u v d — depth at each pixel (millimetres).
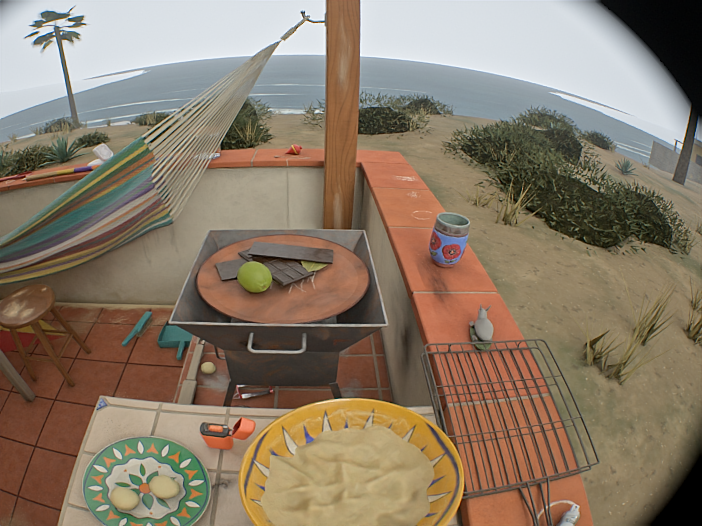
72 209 1438
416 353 827
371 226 1451
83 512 414
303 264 831
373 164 1512
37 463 1217
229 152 1671
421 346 792
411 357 866
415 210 1143
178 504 442
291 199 1688
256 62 1141
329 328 685
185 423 573
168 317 2029
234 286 791
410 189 1296
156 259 1912
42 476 1169
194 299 780
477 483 439
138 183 1372
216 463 514
